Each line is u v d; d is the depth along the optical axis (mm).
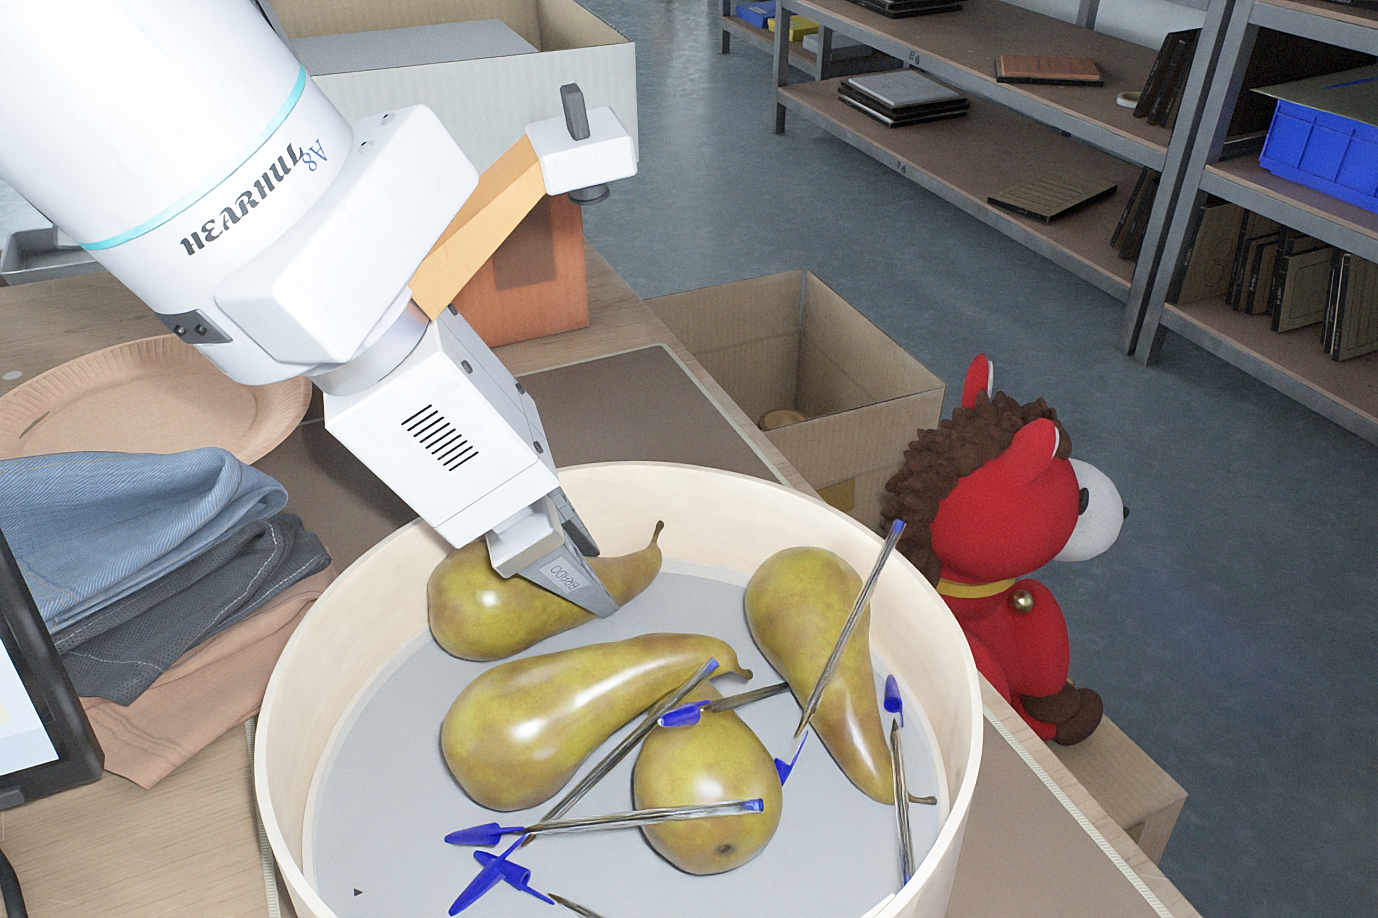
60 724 448
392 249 362
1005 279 2882
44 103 306
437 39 819
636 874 441
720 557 597
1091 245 2652
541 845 453
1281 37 2251
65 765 458
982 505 723
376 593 523
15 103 305
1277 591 1865
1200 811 1498
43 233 2650
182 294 356
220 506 591
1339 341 2153
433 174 375
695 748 417
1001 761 503
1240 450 2215
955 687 467
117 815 486
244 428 738
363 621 519
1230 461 2183
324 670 493
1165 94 2364
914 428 1075
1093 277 2579
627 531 598
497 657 522
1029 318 2698
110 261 352
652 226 3197
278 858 377
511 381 493
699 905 430
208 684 536
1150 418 2316
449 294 419
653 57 4735
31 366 817
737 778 412
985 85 2770
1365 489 2103
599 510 587
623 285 927
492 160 727
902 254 3020
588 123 395
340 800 473
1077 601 1845
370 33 834
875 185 3456
